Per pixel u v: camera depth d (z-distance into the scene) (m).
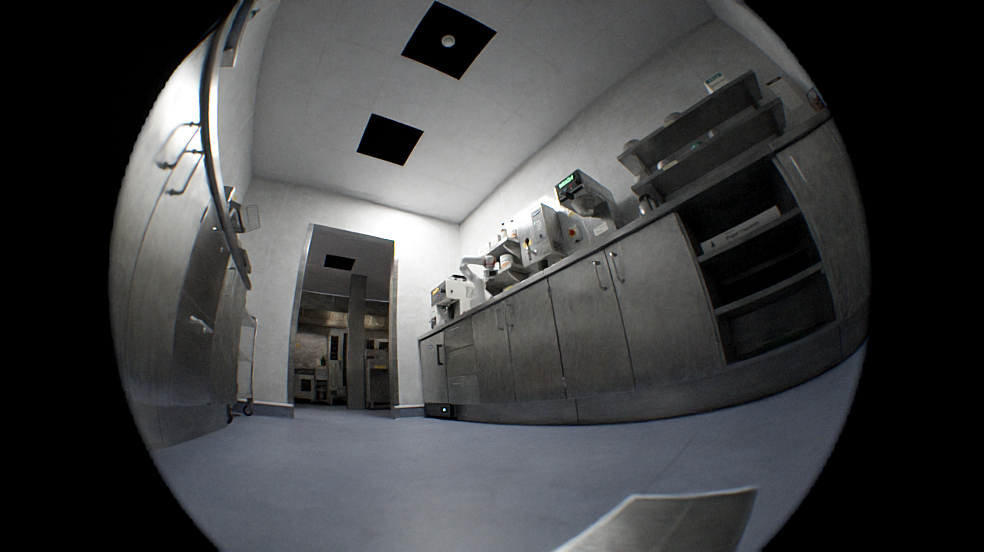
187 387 0.486
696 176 1.413
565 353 1.428
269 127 1.912
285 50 1.263
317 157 2.459
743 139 1.049
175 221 0.389
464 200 3.542
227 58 0.566
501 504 0.460
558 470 0.640
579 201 1.739
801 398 0.406
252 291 2.115
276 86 1.544
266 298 2.190
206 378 0.672
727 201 0.962
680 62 1.440
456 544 0.302
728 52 1.041
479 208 3.633
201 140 0.401
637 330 1.120
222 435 0.751
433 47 1.638
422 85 1.960
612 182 2.010
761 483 0.202
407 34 1.486
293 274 2.439
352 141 2.385
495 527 0.358
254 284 2.146
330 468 0.684
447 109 2.237
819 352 0.478
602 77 1.949
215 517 0.153
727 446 0.425
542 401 1.588
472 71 1.893
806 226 0.566
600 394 1.210
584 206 1.727
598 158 2.142
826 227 0.449
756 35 0.608
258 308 2.108
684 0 0.967
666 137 1.448
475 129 2.497
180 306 0.478
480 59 1.789
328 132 2.206
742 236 0.799
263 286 2.202
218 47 0.204
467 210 3.752
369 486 0.564
